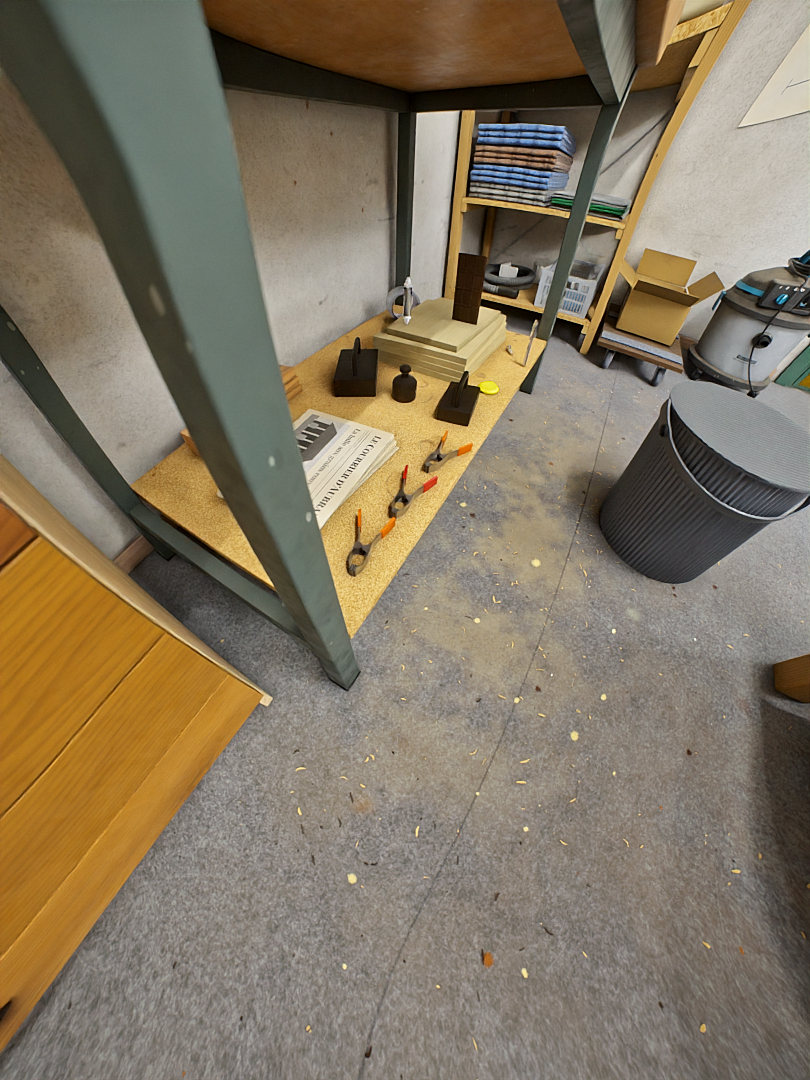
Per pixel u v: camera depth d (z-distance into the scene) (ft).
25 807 0.641
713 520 1.793
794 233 3.397
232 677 1.305
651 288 3.553
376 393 2.681
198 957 1.197
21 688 0.557
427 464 2.092
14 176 1.092
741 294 3.345
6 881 0.676
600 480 2.993
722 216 3.579
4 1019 0.891
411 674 2.023
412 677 2.013
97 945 1.218
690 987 1.157
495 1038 1.084
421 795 1.633
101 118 0.207
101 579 0.723
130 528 2.349
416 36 1.320
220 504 1.996
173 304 0.330
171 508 1.983
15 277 1.198
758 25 2.896
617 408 3.711
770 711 1.750
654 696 1.874
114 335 1.704
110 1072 1.078
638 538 2.274
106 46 0.196
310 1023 1.102
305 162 2.116
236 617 2.247
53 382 1.379
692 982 1.163
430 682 1.993
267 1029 1.097
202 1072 1.062
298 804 1.604
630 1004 1.130
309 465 2.090
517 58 1.575
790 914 1.271
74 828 0.797
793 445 1.652
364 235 3.051
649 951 1.200
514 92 2.023
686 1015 1.126
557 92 1.929
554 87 1.921
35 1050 1.114
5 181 1.081
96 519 2.082
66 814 0.755
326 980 1.163
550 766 1.689
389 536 1.843
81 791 0.780
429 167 3.294
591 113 3.544
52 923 0.869
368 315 3.741
